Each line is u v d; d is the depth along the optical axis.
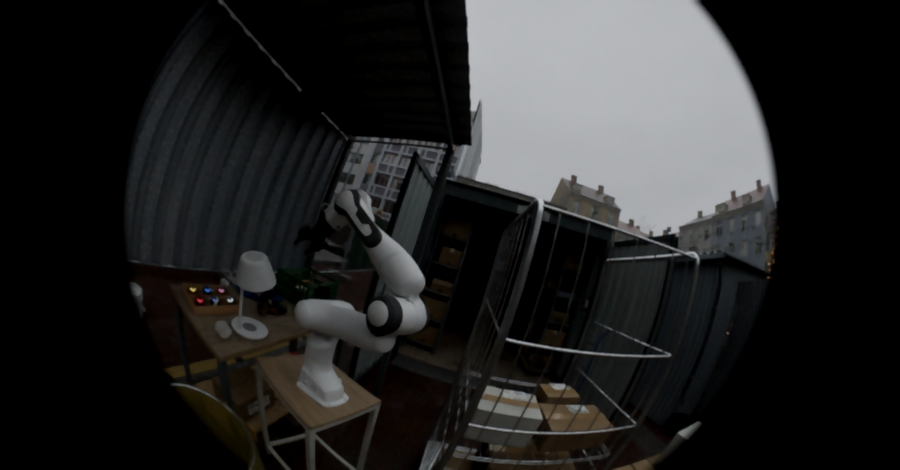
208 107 0.623
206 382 0.591
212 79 0.580
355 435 1.083
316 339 0.698
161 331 0.625
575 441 0.505
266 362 0.645
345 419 0.581
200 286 0.689
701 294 1.569
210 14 0.337
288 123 1.238
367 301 1.783
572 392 0.884
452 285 3.351
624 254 2.446
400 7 0.714
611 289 2.507
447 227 3.502
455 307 6.631
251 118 0.934
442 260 3.413
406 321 0.579
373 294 1.809
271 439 0.641
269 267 0.782
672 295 2.131
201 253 0.773
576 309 3.062
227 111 0.753
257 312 0.907
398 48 0.993
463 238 3.449
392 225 1.877
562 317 3.112
